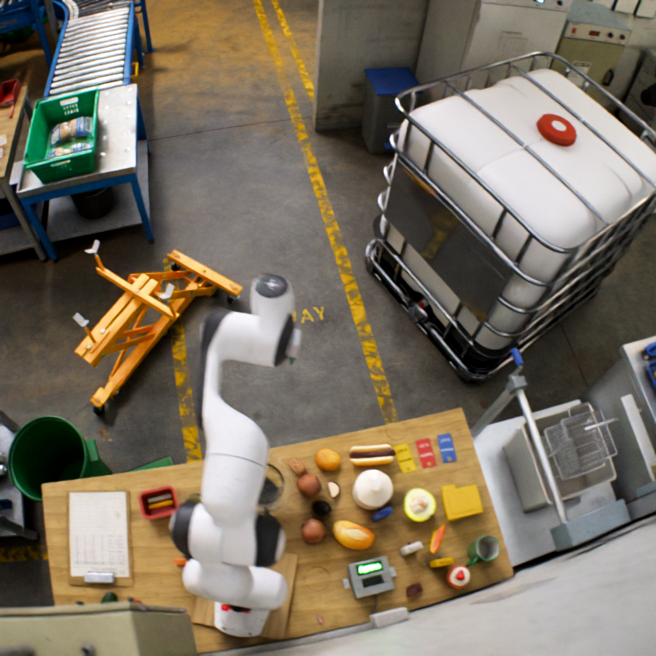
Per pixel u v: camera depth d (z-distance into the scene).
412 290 3.040
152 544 1.576
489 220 2.114
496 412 1.959
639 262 3.396
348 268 3.212
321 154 3.689
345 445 1.778
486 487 1.720
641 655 0.231
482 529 1.648
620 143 2.271
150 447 2.619
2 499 2.167
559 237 1.952
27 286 3.050
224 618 1.406
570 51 2.829
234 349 1.077
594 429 1.987
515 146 2.168
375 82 3.258
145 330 2.804
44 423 2.163
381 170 3.639
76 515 1.594
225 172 3.563
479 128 2.208
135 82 4.086
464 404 2.819
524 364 2.953
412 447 1.784
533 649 0.382
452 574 1.516
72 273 3.110
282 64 4.248
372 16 3.034
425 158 2.267
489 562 1.592
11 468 2.022
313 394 2.811
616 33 2.714
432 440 1.798
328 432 2.713
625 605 0.400
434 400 2.824
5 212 3.084
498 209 2.057
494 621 0.670
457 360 2.813
